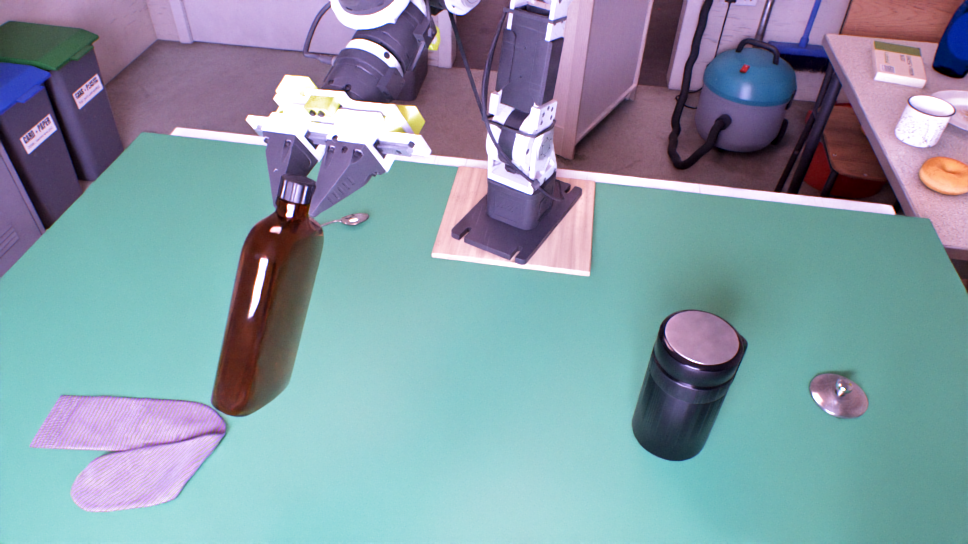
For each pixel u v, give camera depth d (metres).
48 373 0.861
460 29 3.599
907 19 2.014
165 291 0.971
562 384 0.873
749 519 0.747
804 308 0.986
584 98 2.632
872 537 0.737
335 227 1.085
